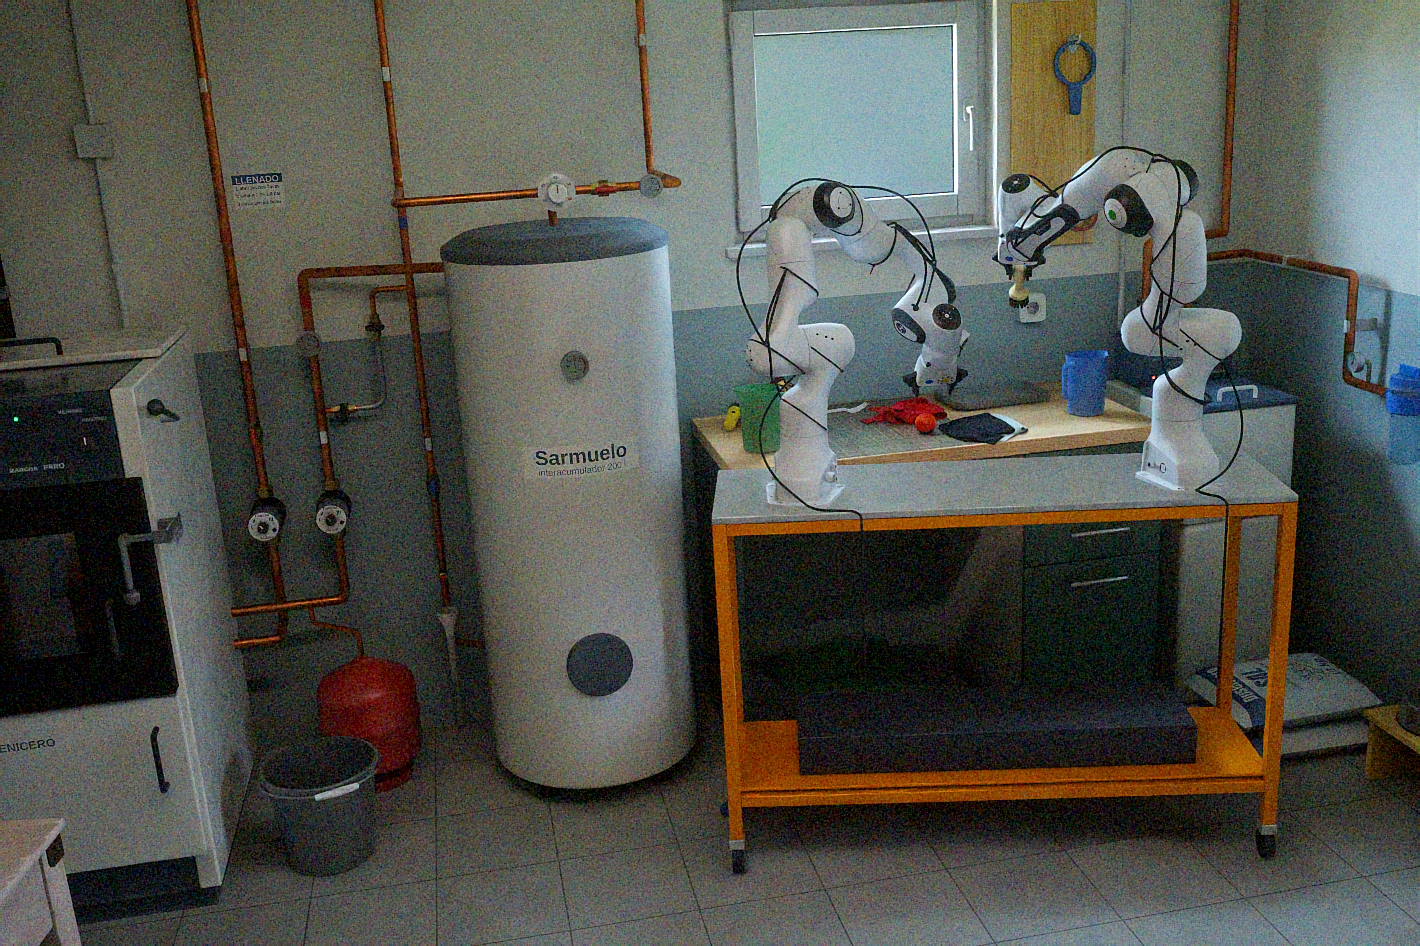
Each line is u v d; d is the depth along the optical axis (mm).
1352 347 3709
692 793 3670
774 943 3015
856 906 3132
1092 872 3207
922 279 3338
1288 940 2917
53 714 3030
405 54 3627
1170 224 2883
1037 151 4012
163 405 2914
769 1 3854
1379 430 3746
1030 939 2976
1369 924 2952
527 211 3795
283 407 3807
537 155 3760
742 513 3062
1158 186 2892
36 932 2300
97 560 2945
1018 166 4013
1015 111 3968
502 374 3308
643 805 3623
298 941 3118
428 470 3854
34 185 3535
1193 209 4174
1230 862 3212
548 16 3671
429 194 3732
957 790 3207
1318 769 3599
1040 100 3974
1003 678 3915
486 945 3066
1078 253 4140
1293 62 3945
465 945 3070
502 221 3789
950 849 3337
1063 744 3232
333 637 4007
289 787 3488
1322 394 3982
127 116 3535
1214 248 4221
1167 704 3314
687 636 3693
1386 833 3288
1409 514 3660
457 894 3268
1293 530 2990
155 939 3153
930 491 3140
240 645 3741
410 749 3765
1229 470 3166
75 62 3479
